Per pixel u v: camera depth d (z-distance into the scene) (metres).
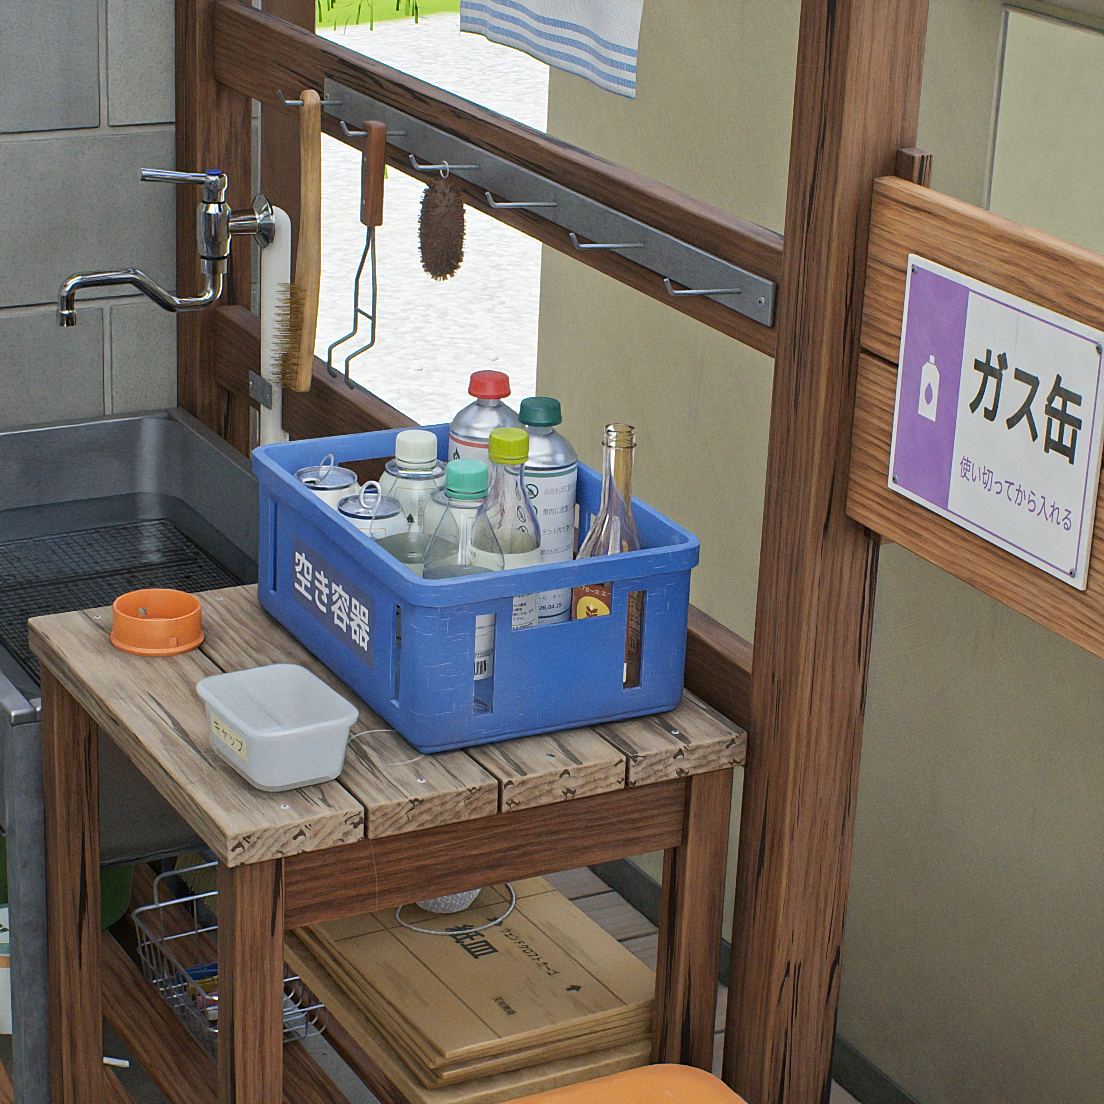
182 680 2.303
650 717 2.273
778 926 2.275
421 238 2.607
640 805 2.241
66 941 2.495
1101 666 2.716
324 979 2.470
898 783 3.056
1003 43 2.713
